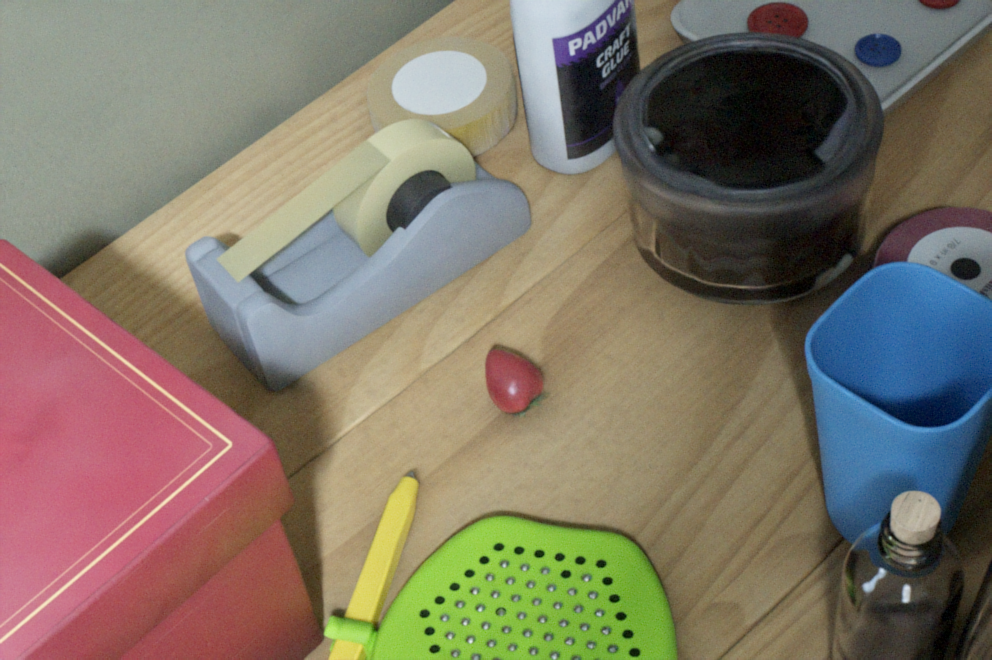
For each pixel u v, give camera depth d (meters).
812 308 0.608
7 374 0.556
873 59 0.684
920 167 0.639
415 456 0.627
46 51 0.721
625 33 0.673
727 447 0.577
